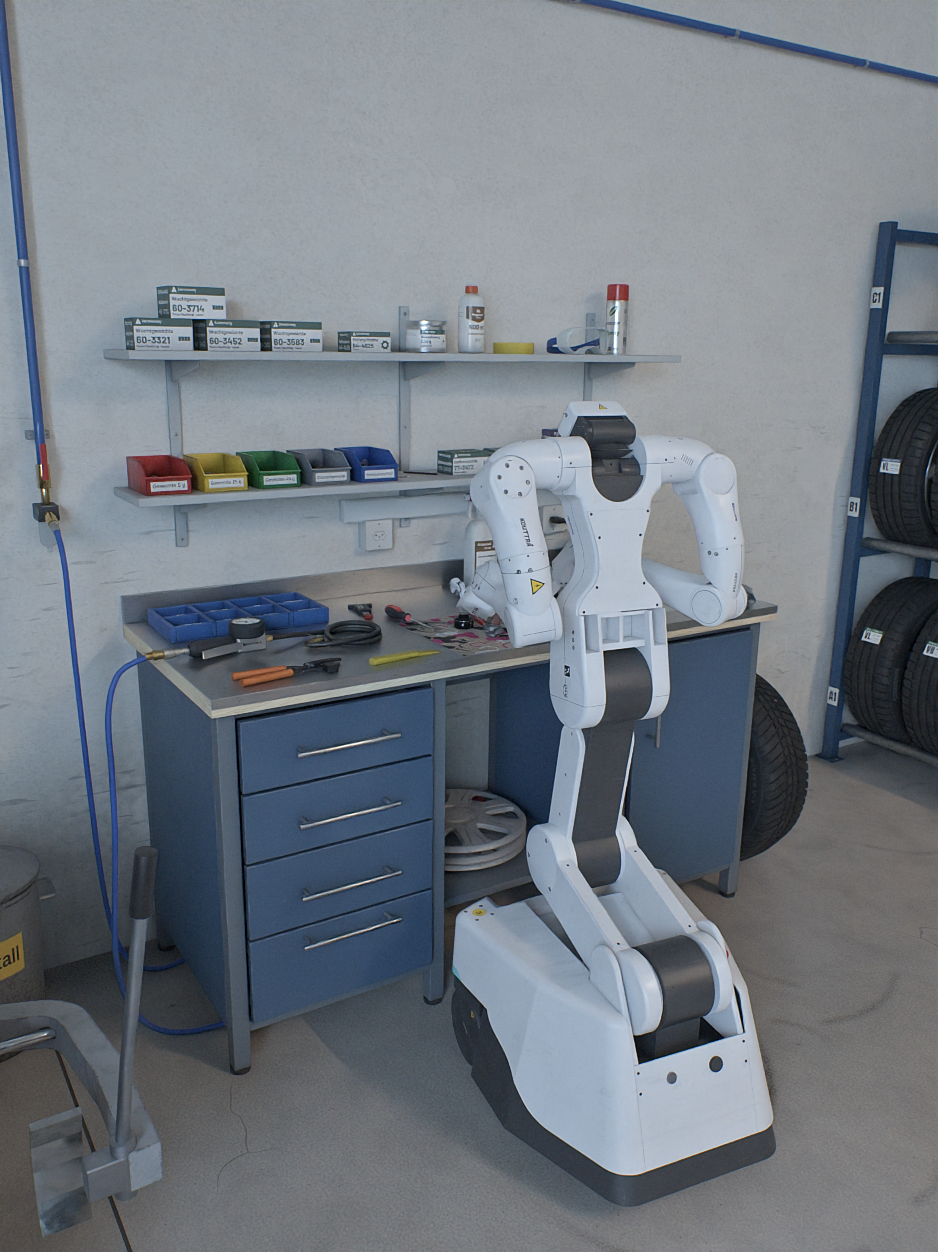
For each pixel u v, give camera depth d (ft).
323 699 7.259
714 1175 6.451
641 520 6.677
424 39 8.743
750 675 9.565
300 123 8.358
